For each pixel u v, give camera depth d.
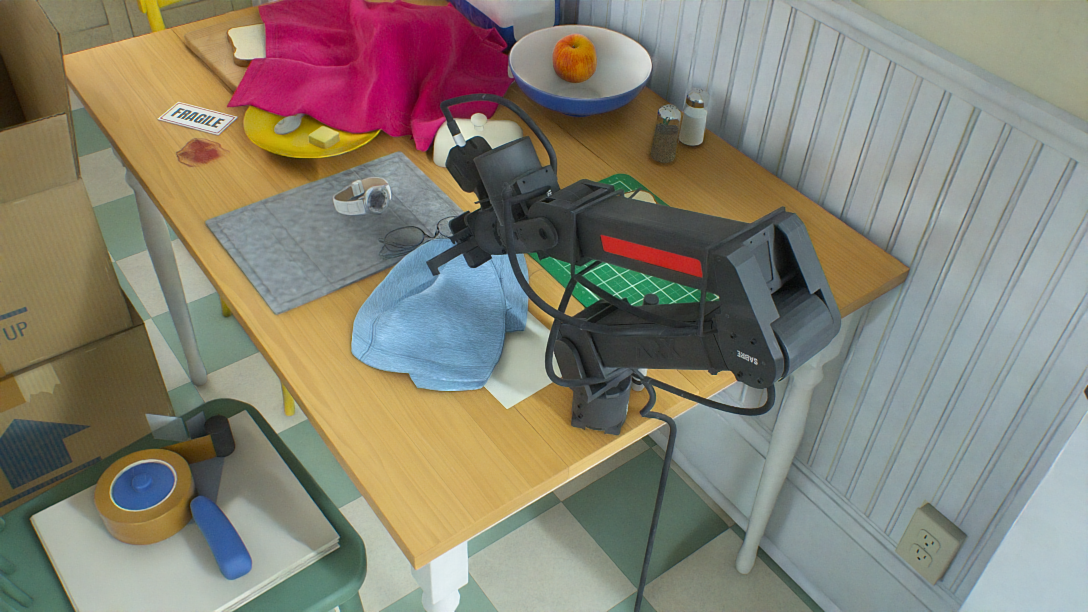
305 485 1.360
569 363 1.005
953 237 1.246
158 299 2.249
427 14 1.525
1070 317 1.156
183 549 1.256
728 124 1.502
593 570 1.790
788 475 1.702
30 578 1.243
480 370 1.114
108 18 2.812
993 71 1.119
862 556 1.625
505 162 0.975
